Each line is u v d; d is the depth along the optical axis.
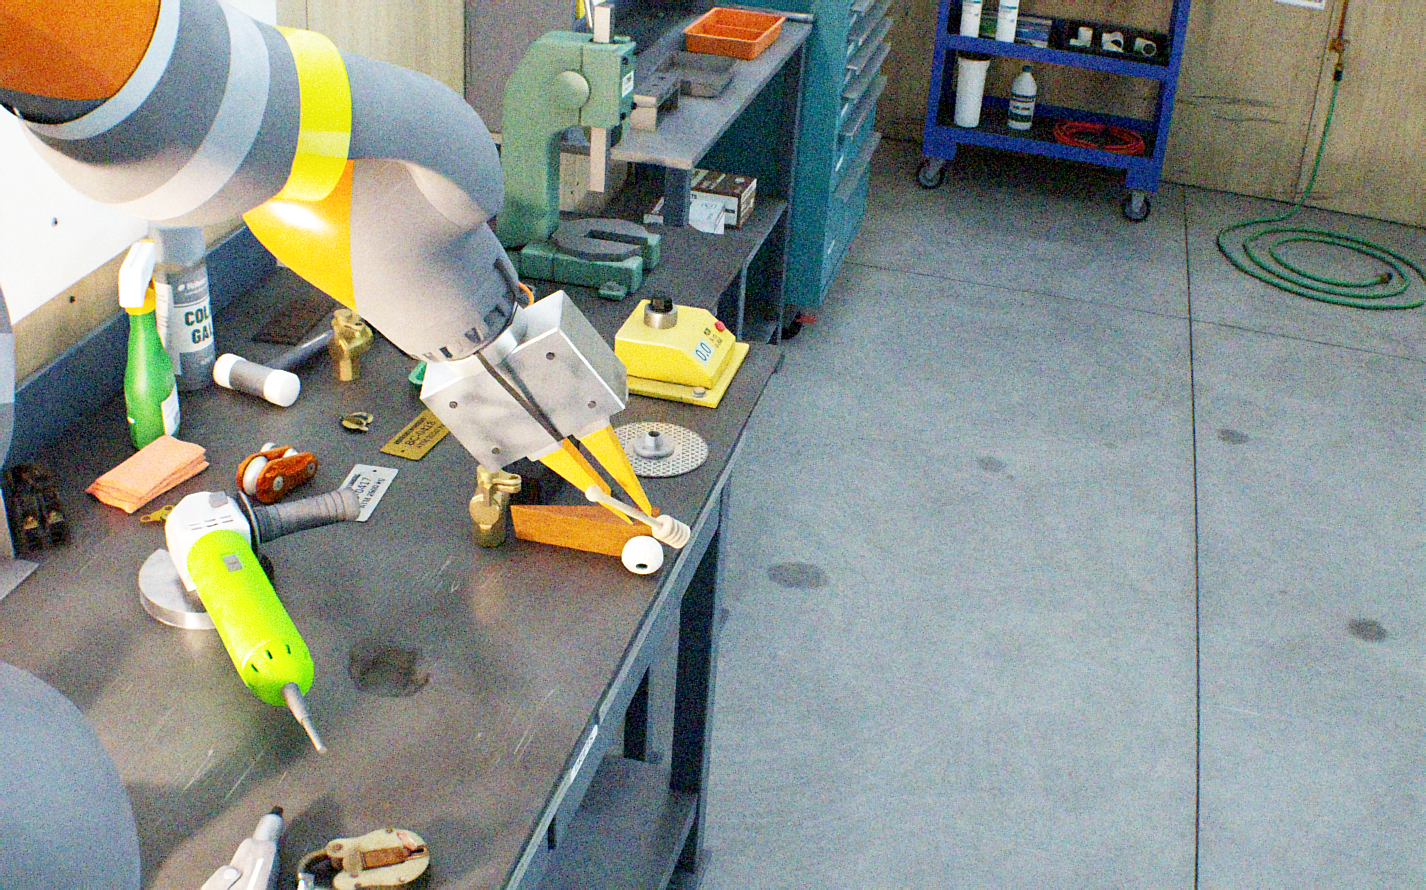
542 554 1.583
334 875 1.175
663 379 1.904
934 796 2.638
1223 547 3.393
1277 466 3.735
